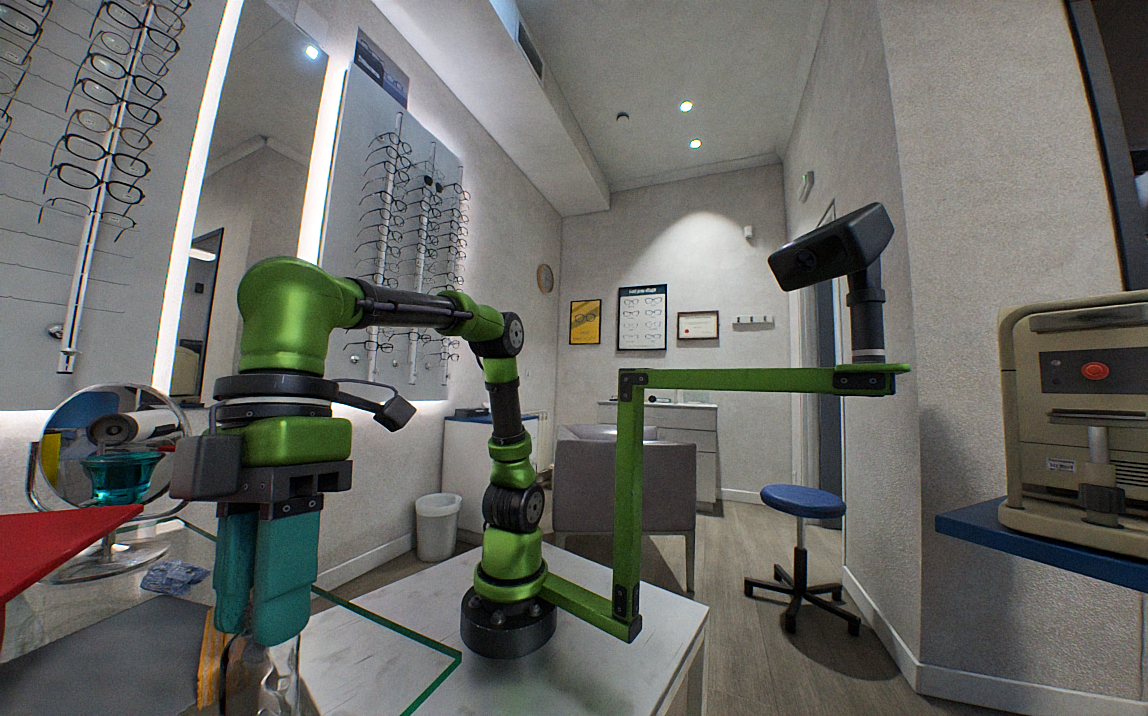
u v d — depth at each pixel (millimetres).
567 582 562
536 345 3254
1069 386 574
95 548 350
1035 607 896
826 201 1901
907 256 1113
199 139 1038
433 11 1650
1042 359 607
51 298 730
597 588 689
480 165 2440
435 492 2044
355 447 1573
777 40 1969
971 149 1056
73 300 691
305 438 196
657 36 1997
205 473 172
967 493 990
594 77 2306
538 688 445
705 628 608
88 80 677
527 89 2131
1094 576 466
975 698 914
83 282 704
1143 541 436
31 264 699
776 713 925
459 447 2039
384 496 1715
